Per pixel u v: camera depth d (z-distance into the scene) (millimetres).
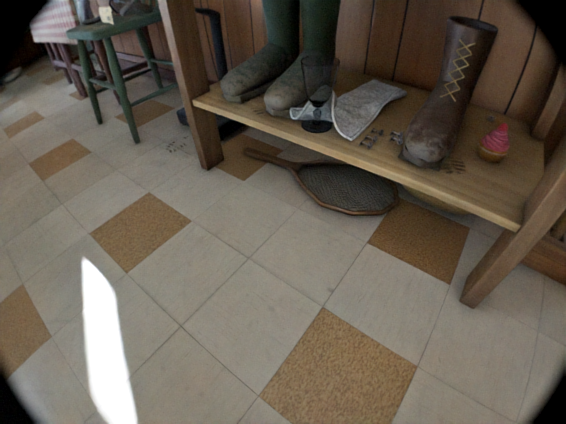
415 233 768
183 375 535
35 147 1188
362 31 841
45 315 619
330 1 634
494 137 531
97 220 839
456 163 560
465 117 700
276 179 948
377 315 611
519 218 450
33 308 631
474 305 596
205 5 1136
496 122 685
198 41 733
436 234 763
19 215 869
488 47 495
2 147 1230
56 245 773
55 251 757
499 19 596
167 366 547
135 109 1381
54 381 514
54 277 696
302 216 825
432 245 738
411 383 511
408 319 601
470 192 498
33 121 1401
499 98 715
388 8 752
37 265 723
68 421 462
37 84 1894
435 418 465
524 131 656
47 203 905
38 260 735
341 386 516
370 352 557
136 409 489
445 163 560
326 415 482
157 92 1125
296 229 791
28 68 2363
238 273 697
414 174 536
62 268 716
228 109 750
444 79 582
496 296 625
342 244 750
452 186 510
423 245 739
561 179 348
